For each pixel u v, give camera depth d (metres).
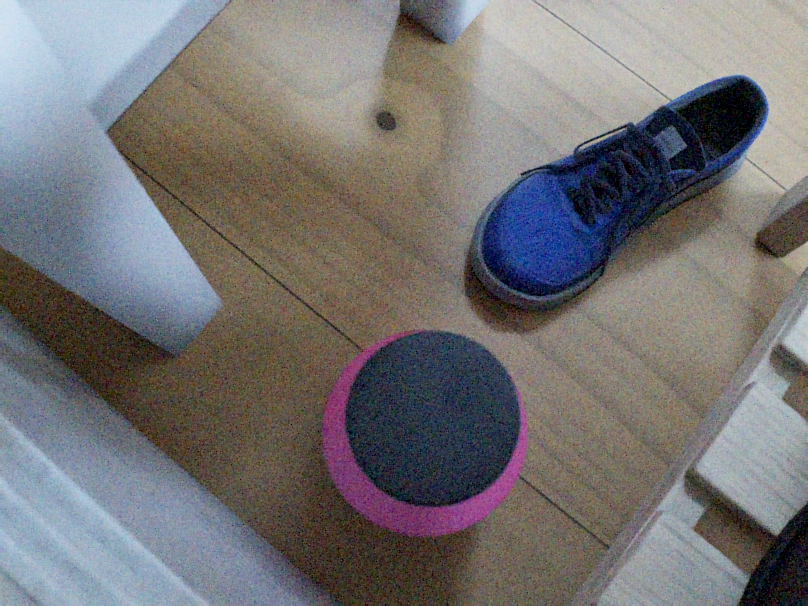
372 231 0.425
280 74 0.442
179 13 0.231
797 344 0.324
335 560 0.394
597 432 0.406
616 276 0.422
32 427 0.238
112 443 0.317
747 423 0.318
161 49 0.236
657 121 0.386
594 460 0.404
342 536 0.396
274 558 0.363
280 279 0.420
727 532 0.397
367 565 0.393
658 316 0.418
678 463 0.340
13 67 0.172
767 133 0.438
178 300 0.358
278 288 0.419
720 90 0.408
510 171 0.432
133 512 0.242
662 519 0.311
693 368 0.413
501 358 0.413
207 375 0.410
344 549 0.395
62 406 0.304
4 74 0.171
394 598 0.390
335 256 0.423
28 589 0.180
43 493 0.214
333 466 0.290
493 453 0.244
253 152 0.433
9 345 0.329
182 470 0.394
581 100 0.440
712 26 0.450
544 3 0.451
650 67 0.445
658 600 0.305
